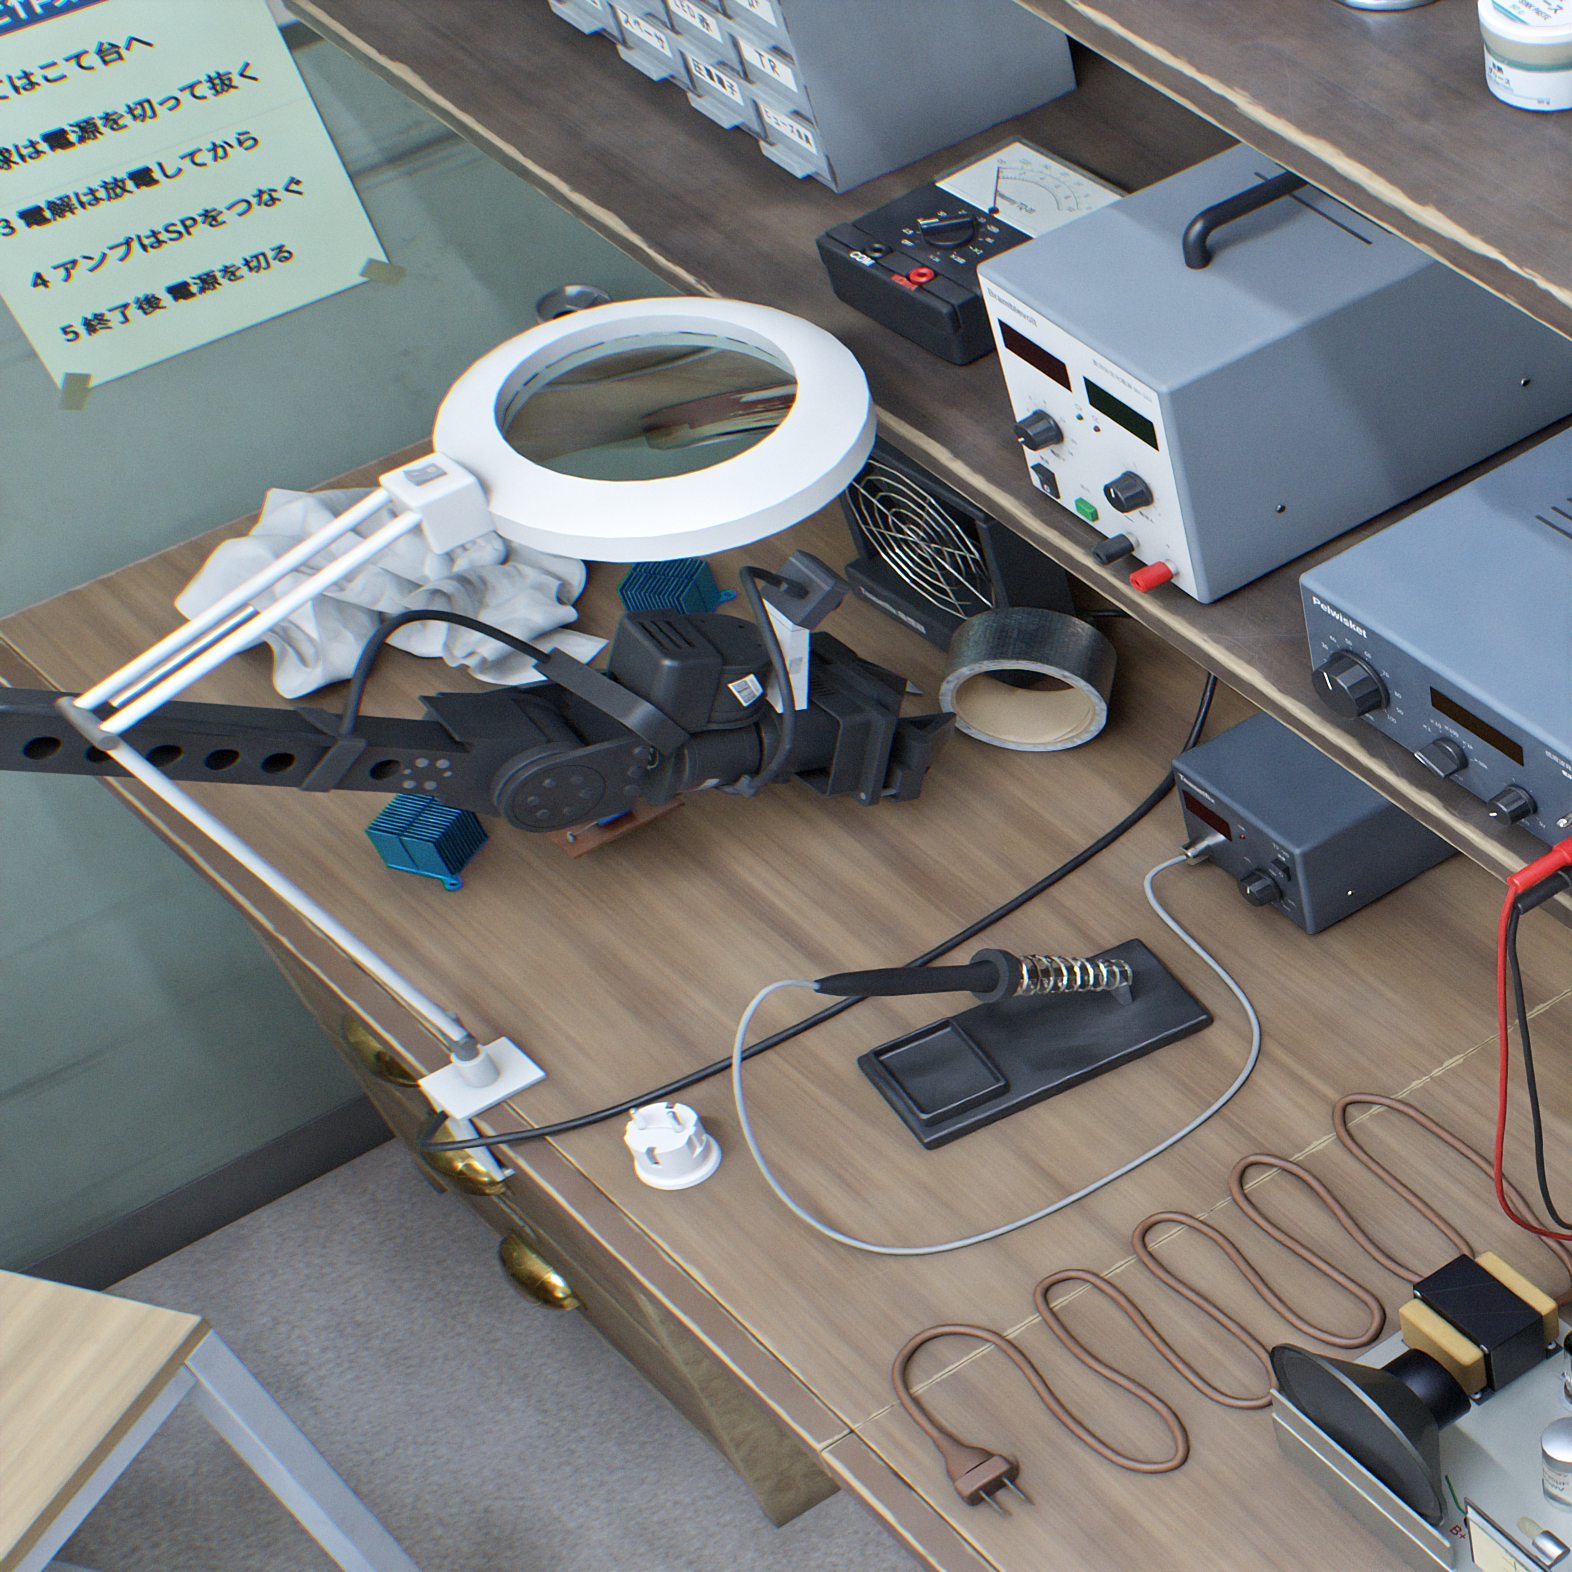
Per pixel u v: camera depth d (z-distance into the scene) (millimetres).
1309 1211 1701
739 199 1718
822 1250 1694
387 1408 2493
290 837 1902
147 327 2005
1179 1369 1632
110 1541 2426
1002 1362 1644
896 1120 1750
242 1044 2484
